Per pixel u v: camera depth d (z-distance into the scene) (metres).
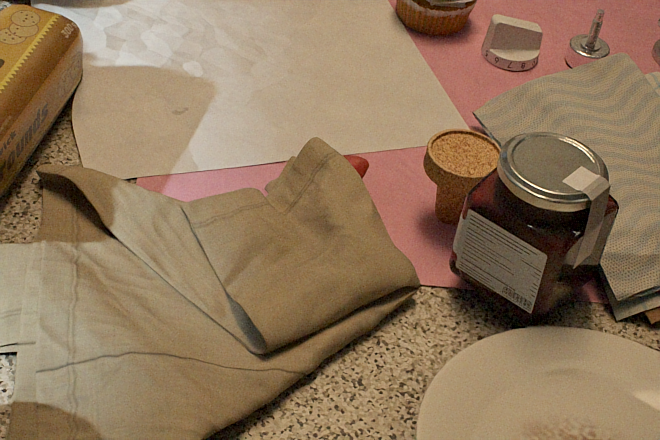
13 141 0.841
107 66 0.984
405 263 0.840
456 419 0.769
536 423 0.781
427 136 0.976
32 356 0.764
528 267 0.810
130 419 0.723
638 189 0.911
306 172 0.889
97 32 1.014
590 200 0.792
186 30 1.030
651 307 0.862
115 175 0.897
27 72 0.868
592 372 0.814
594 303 0.874
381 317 0.825
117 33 1.017
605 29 1.117
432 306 0.851
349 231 0.836
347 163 0.886
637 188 0.912
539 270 0.805
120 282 0.814
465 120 0.998
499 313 0.855
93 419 0.729
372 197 0.918
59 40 0.901
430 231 0.901
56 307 0.778
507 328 0.846
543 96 0.976
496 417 0.780
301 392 0.783
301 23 1.060
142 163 0.909
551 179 0.797
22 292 0.788
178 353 0.764
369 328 0.818
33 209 0.864
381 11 1.089
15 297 0.786
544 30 1.103
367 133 0.968
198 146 0.931
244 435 0.754
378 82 1.017
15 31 0.895
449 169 0.868
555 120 0.958
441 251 0.888
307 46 1.038
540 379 0.807
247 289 0.816
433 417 0.760
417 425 0.752
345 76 1.016
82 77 0.944
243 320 0.806
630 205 0.897
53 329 0.770
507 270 0.822
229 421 0.736
